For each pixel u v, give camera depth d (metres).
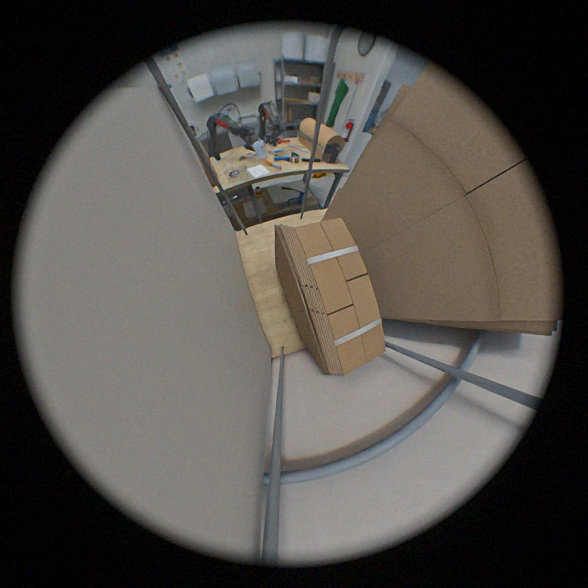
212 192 0.228
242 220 1.318
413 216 0.127
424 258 0.137
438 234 0.098
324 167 0.652
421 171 0.071
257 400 0.144
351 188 0.223
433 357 0.122
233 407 0.087
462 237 0.063
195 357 0.077
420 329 0.220
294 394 0.219
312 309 0.204
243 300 0.313
